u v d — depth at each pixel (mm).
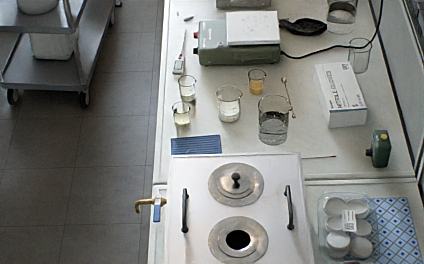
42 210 3119
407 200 1958
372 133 2026
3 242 3006
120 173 3254
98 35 3718
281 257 1606
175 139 2143
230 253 1612
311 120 2188
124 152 3344
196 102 2259
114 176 3243
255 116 2207
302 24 2498
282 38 2468
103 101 3589
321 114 2205
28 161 3322
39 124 3490
